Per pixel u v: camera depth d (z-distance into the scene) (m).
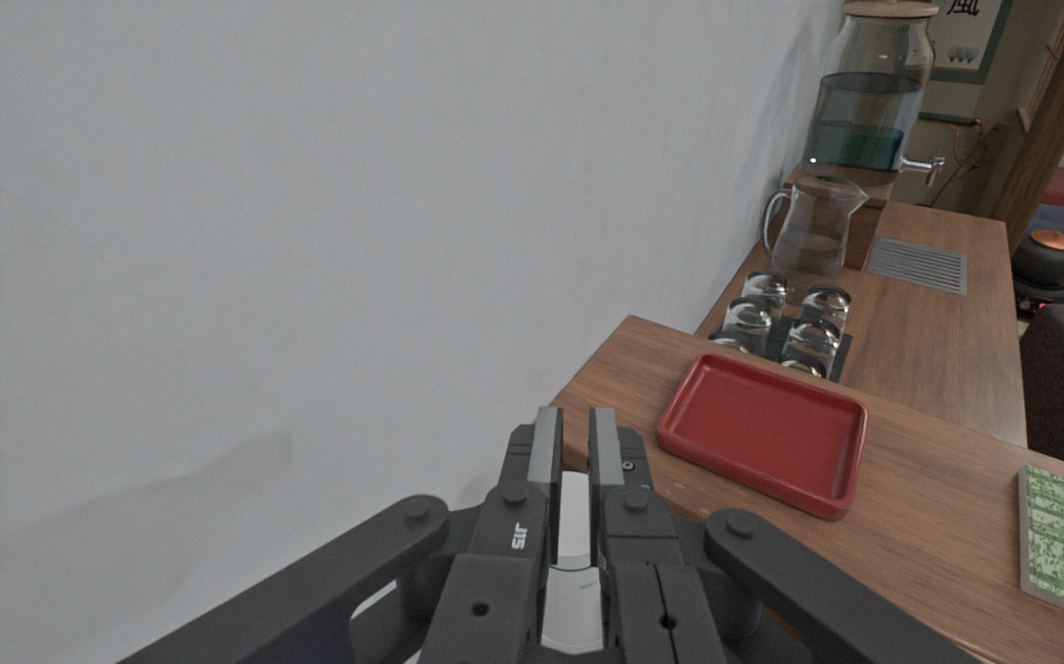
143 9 0.134
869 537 0.304
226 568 0.215
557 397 0.436
